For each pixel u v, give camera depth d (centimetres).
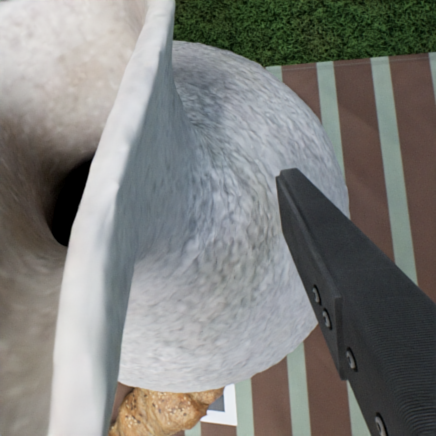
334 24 119.1
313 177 14.0
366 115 48.4
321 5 121.0
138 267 7.8
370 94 48.6
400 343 6.7
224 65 16.0
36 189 10.2
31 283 6.2
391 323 7.0
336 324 8.1
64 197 23.3
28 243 7.2
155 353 11.8
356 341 7.4
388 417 6.6
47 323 5.3
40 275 6.5
